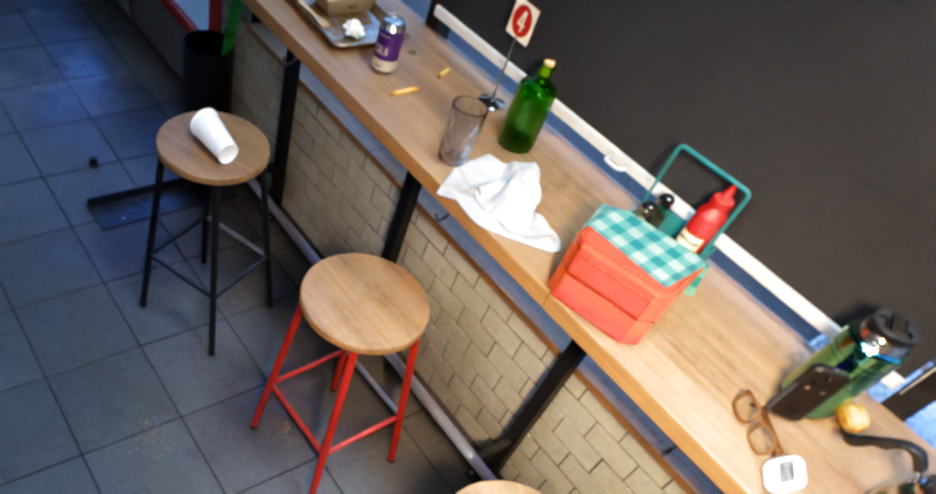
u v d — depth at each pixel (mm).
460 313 2094
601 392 1702
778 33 1191
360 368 2073
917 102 1066
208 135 1857
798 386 1151
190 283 2181
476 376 2139
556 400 1872
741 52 1250
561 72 1580
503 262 1396
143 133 3007
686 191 1427
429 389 2388
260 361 2353
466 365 2157
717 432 1171
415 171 1531
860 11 1086
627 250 1220
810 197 1236
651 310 1191
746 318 1359
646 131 1455
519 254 1374
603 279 1218
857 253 1204
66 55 3278
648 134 1454
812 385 1139
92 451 2062
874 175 1145
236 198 2840
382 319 1627
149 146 2960
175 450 2101
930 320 1148
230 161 1894
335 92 1683
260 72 2608
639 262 1204
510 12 1641
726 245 1387
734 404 1206
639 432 1644
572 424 1852
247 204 2828
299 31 1776
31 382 2171
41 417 2101
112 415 2142
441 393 2330
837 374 1109
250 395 2263
